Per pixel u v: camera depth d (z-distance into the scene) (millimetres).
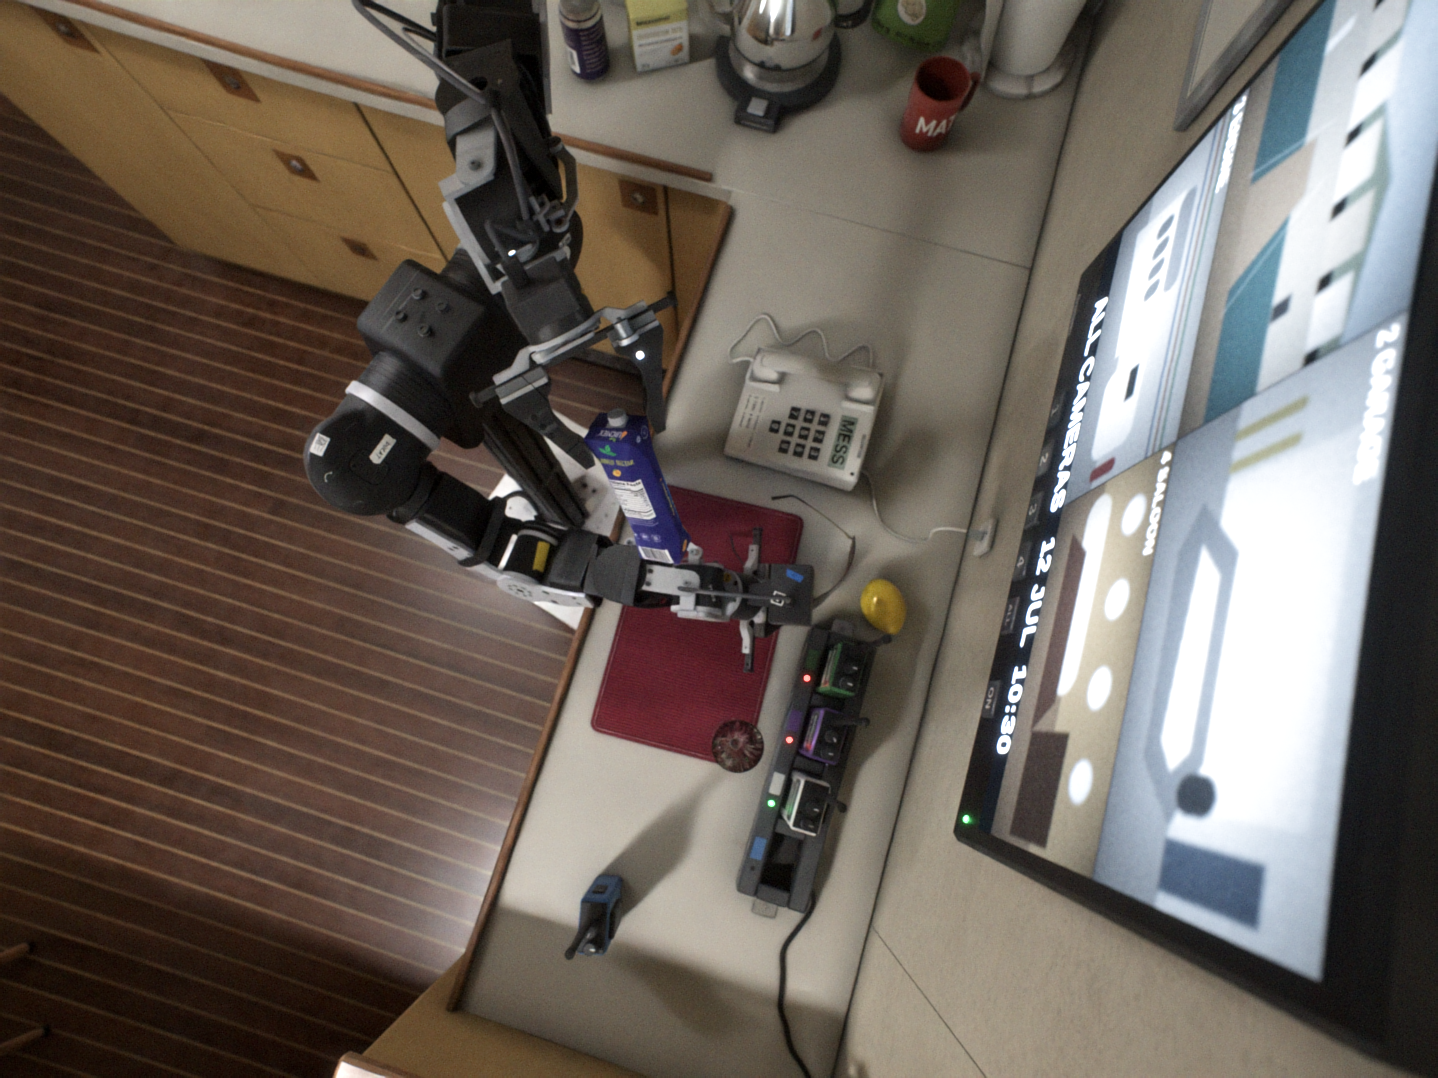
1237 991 330
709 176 1086
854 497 994
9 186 2150
